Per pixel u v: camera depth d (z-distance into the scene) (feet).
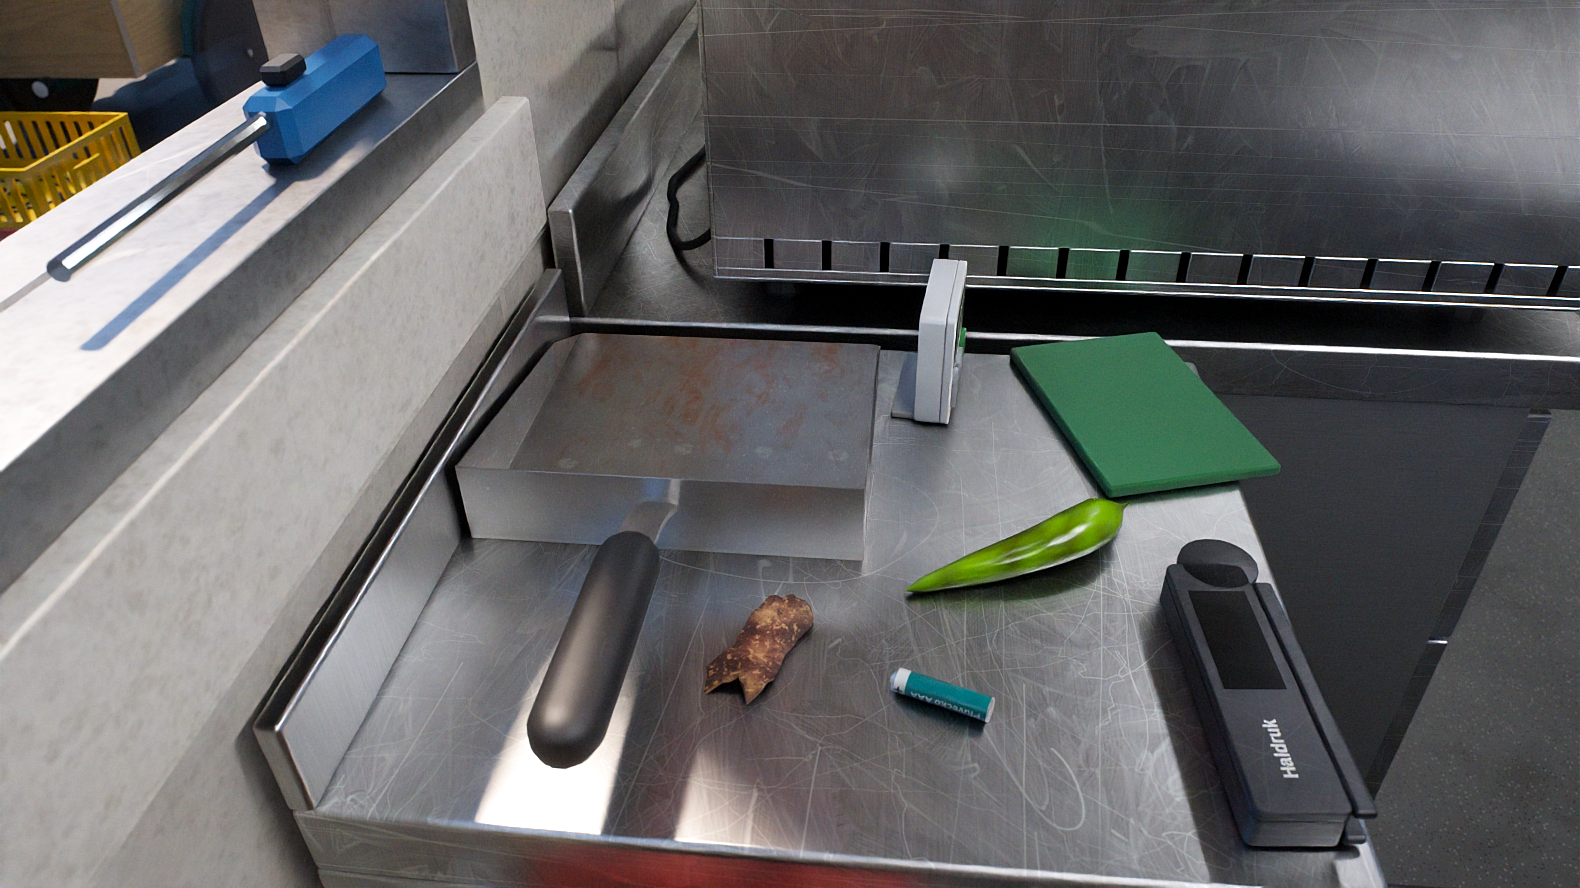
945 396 2.038
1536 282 2.243
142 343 1.132
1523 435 2.404
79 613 0.988
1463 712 5.043
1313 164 2.155
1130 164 2.196
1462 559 2.584
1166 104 2.120
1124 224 2.270
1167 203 2.234
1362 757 3.007
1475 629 5.477
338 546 1.571
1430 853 4.444
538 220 2.184
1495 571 5.825
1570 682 5.177
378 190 1.617
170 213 1.410
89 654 1.003
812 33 2.116
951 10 2.063
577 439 2.057
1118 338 2.288
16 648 0.917
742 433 2.064
